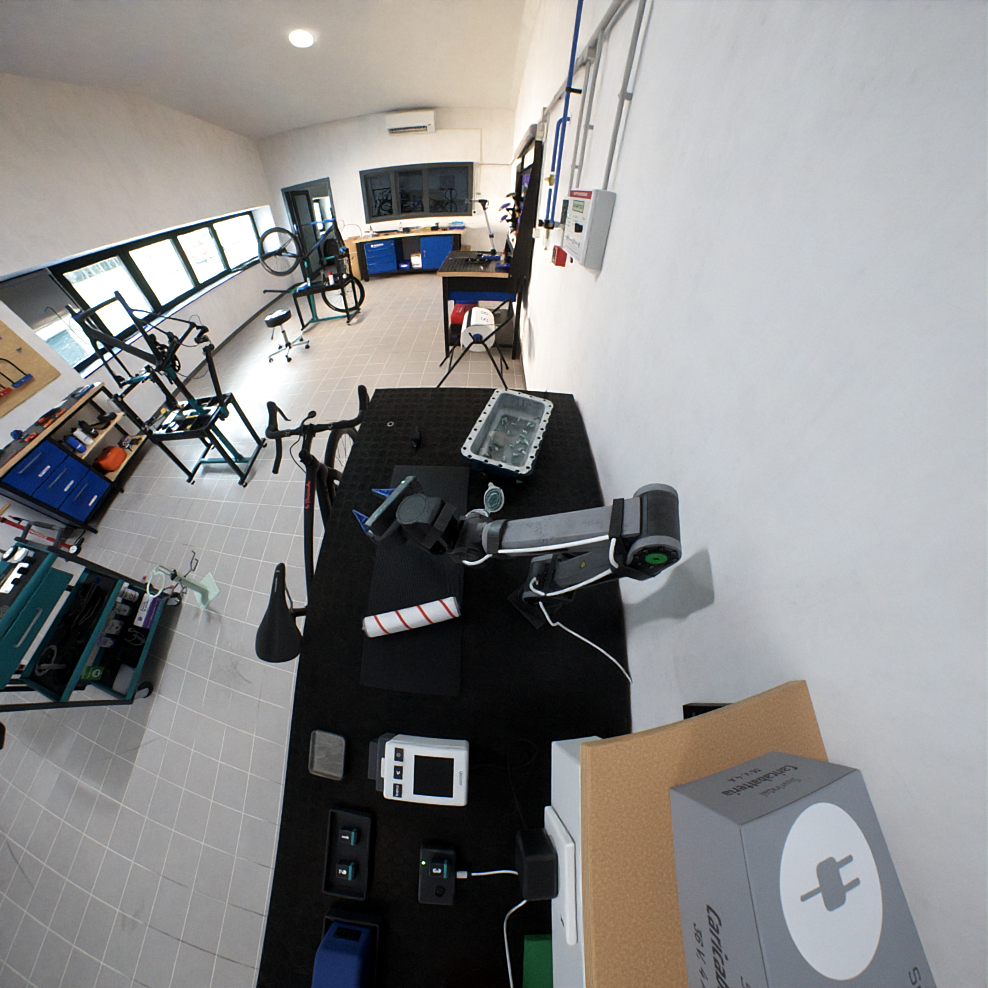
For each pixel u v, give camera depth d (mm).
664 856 105
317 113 2197
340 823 328
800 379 205
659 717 403
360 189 3495
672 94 249
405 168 3271
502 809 376
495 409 933
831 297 151
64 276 1203
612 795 138
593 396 921
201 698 994
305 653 543
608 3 303
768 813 77
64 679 563
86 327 806
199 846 578
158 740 802
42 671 555
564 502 805
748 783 108
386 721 478
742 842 71
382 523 501
